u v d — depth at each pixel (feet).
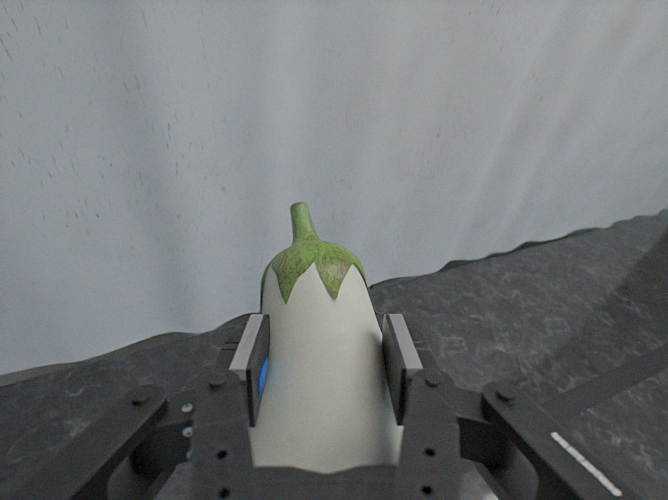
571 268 2.549
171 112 1.111
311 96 1.306
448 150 1.719
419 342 0.445
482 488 1.432
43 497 0.240
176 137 1.162
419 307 2.092
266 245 1.629
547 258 2.598
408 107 1.485
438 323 2.023
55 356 1.543
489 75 1.528
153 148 1.165
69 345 1.522
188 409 0.335
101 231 1.296
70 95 1.015
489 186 2.086
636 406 1.798
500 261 2.502
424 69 1.407
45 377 1.526
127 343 1.675
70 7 0.905
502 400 0.329
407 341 0.421
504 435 0.324
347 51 1.237
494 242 2.464
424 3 1.244
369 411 0.417
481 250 2.435
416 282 2.241
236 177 1.372
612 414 1.748
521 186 2.173
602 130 2.184
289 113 1.298
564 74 1.728
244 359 0.386
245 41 1.091
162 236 1.392
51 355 1.534
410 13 1.238
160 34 0.981
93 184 1.188
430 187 1.840
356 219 1.732
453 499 0.225
